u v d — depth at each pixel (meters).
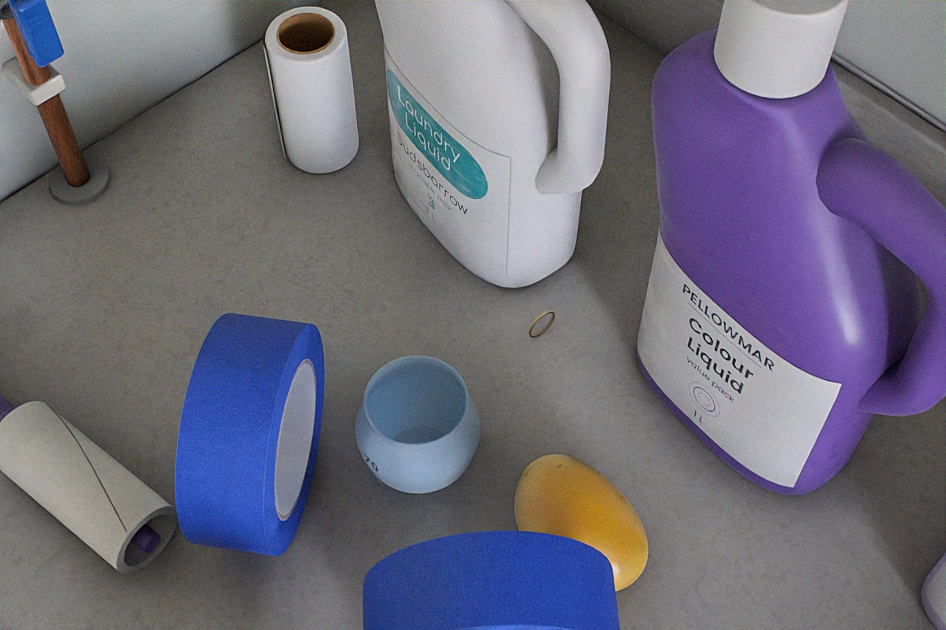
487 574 0.527
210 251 0.768
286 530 0.634
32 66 0.706
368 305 0.746
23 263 0.763
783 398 0.602
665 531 0.665
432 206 0.744
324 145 0.779
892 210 0.507
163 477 0.683
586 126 0.609
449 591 0.526
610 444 0.694
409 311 0.743
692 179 0.565
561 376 0.718
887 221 0.509
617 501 0.631
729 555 0.657
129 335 0.734
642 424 0.701
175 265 0.762
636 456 0.690
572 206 0.711
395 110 0.722
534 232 0.705
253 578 0.650
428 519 0.669
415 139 0.713
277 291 0.751
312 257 0.766
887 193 0.508
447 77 0.639
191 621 0.637
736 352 0.607
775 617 0.638
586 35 0.576
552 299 0.748
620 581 0.624
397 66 0.685
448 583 0.528
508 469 0.685
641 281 0.755
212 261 0.764
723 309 0.596
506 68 0.623
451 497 0.676
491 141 0.646
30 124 0.773
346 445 0.694
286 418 0.668
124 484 0.637
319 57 0.721
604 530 0.620
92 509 0.628
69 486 0.635
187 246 0.770
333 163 0.795
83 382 0.716
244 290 0.752
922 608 0.641
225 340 0.596
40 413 0.661
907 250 0.508
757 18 0.488
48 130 0.751
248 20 0.855
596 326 0.737
